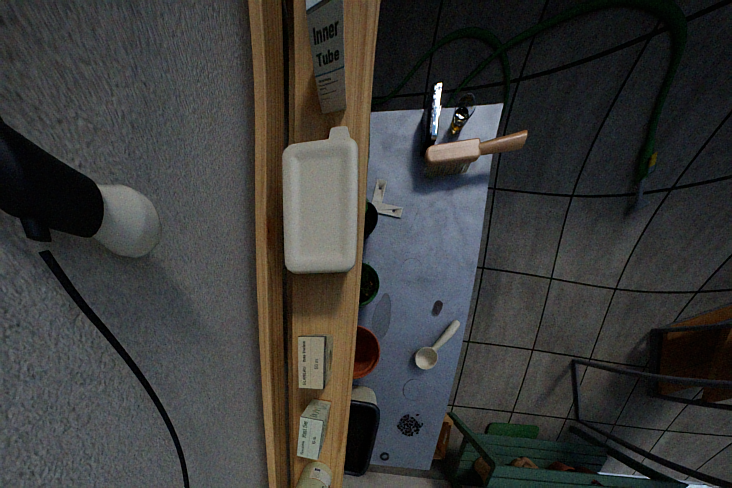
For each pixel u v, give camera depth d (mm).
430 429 860
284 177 270
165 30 145
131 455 188
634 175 892
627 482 867
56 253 110
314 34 194
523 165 955
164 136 156
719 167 858
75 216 94
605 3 760
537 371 1379
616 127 850
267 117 243
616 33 780
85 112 109
